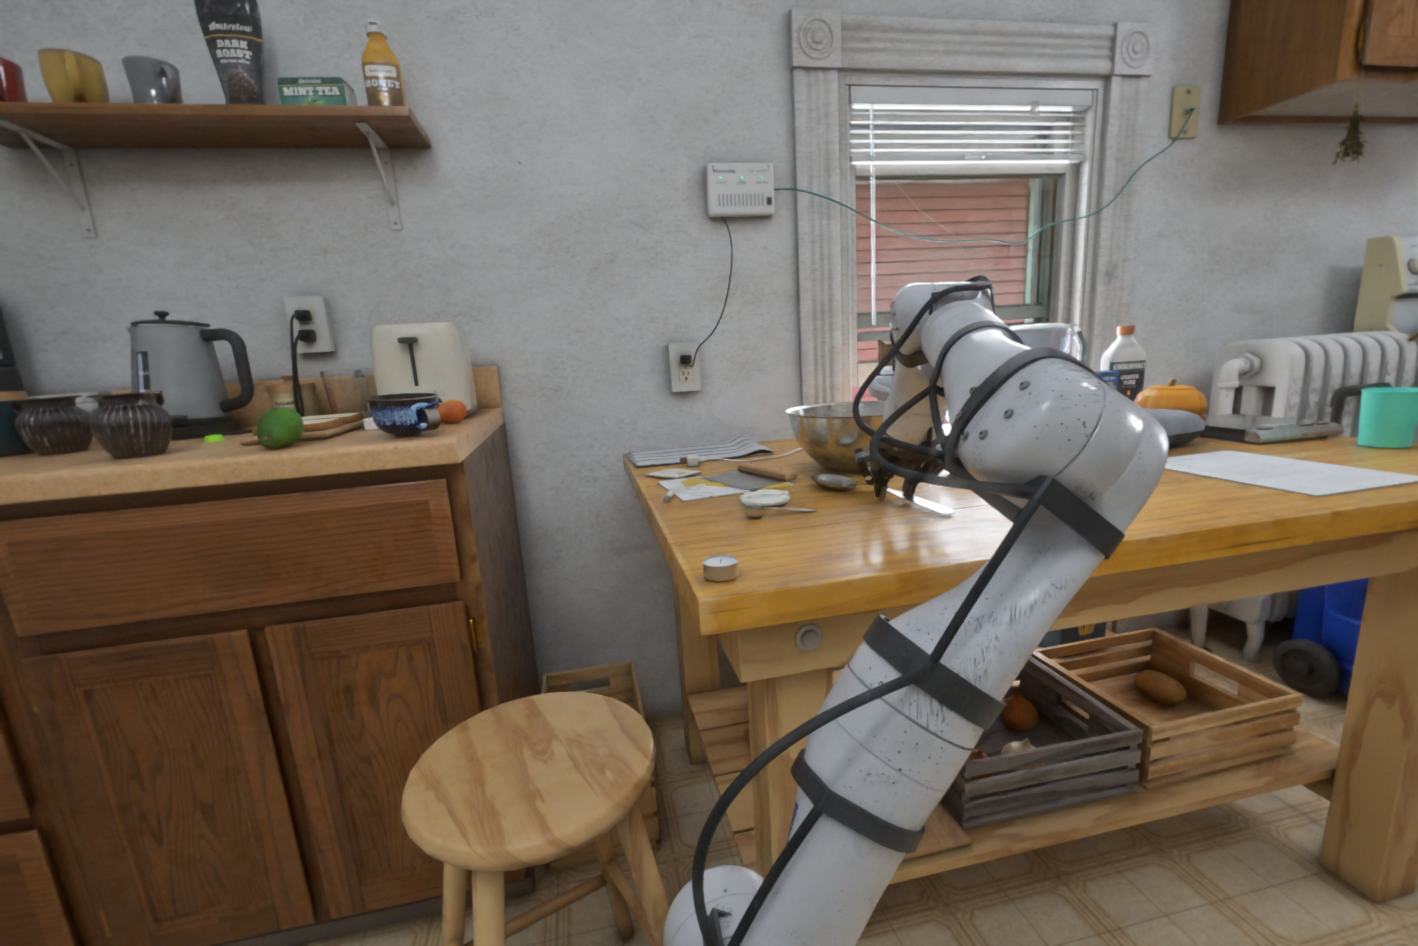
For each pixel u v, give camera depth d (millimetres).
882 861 377
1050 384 356
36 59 1219
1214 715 1102
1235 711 1112
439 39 1349
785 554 725
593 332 1535
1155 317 1855
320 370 1428
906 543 737
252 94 1224
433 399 977
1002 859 1216
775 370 1648
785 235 1584
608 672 1628
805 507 928
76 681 887
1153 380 1898
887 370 893
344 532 921
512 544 1437
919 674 360
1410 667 997
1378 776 1053
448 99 1375
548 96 1413
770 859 803
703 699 1479
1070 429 351
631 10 1414
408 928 1148
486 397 1494
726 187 1499
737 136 1514
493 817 693
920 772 368
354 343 1432
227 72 1206
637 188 1490
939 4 1550
